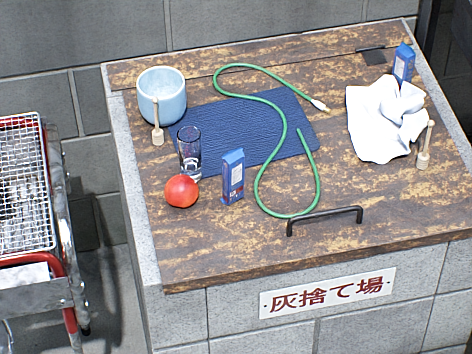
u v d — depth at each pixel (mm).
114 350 2142
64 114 1972
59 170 1563
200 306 1609
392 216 1613
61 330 2177
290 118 1760
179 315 1615
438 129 1745
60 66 1876
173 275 1536
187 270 1542
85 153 2070
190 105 1788
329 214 1564
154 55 1887
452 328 1858
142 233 1598
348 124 1751
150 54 1911
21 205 1671
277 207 1627
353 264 1617
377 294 1699
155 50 1899
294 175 1674
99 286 2255
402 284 1699
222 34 1907
